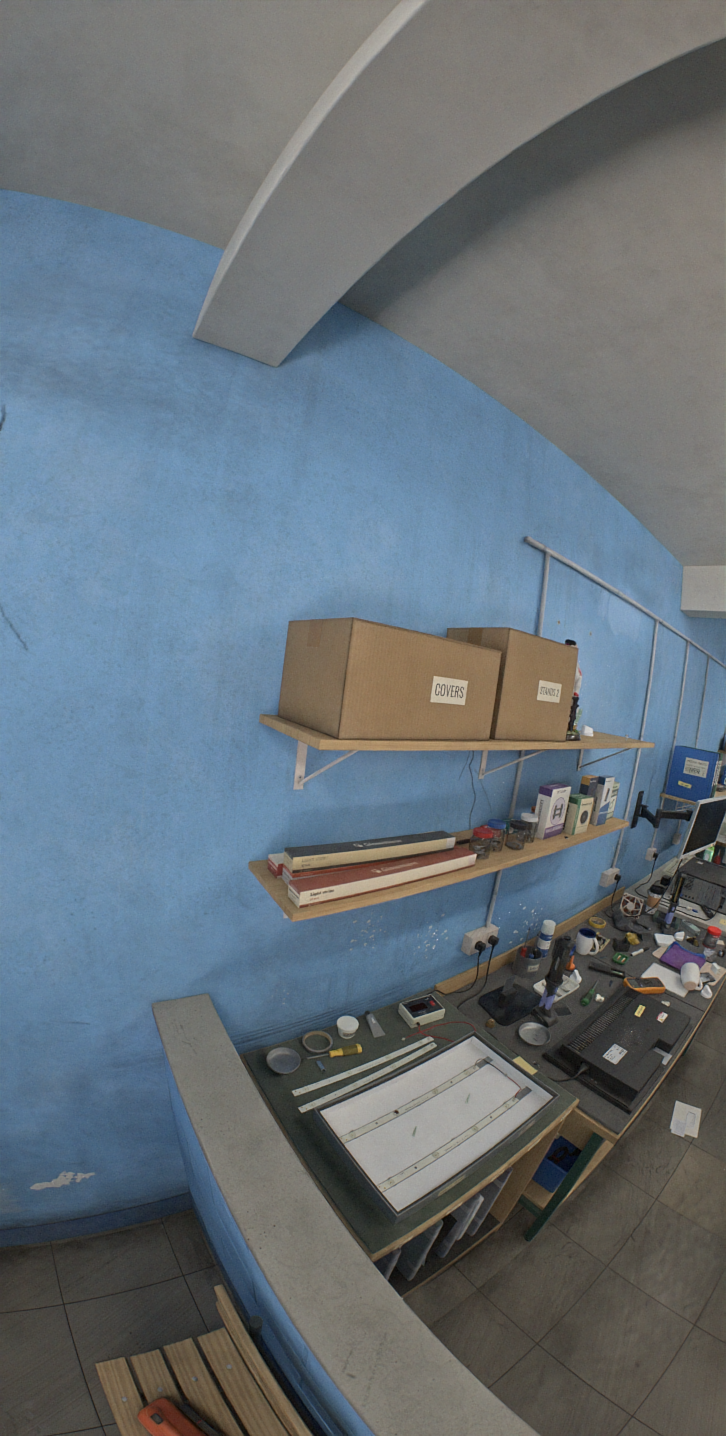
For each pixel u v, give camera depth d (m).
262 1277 0.385
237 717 0.898
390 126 0.255
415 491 1.074
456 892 1.415
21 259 0.434
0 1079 0.618
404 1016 1.218
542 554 1.422
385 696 0.775
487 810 1.437
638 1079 0.943
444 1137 0.786
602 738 1.474
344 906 0.835
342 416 0.916
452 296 0.787
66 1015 0.723
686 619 2.432
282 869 0.900
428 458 1.081
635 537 1.857
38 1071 0.677
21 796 0.657
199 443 0.749
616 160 0.350
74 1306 0.452
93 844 0.748
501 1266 0.835
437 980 1.447
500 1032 1.253
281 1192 0.467
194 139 0.363
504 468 1.257
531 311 0.789
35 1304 0.401
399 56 0.162
